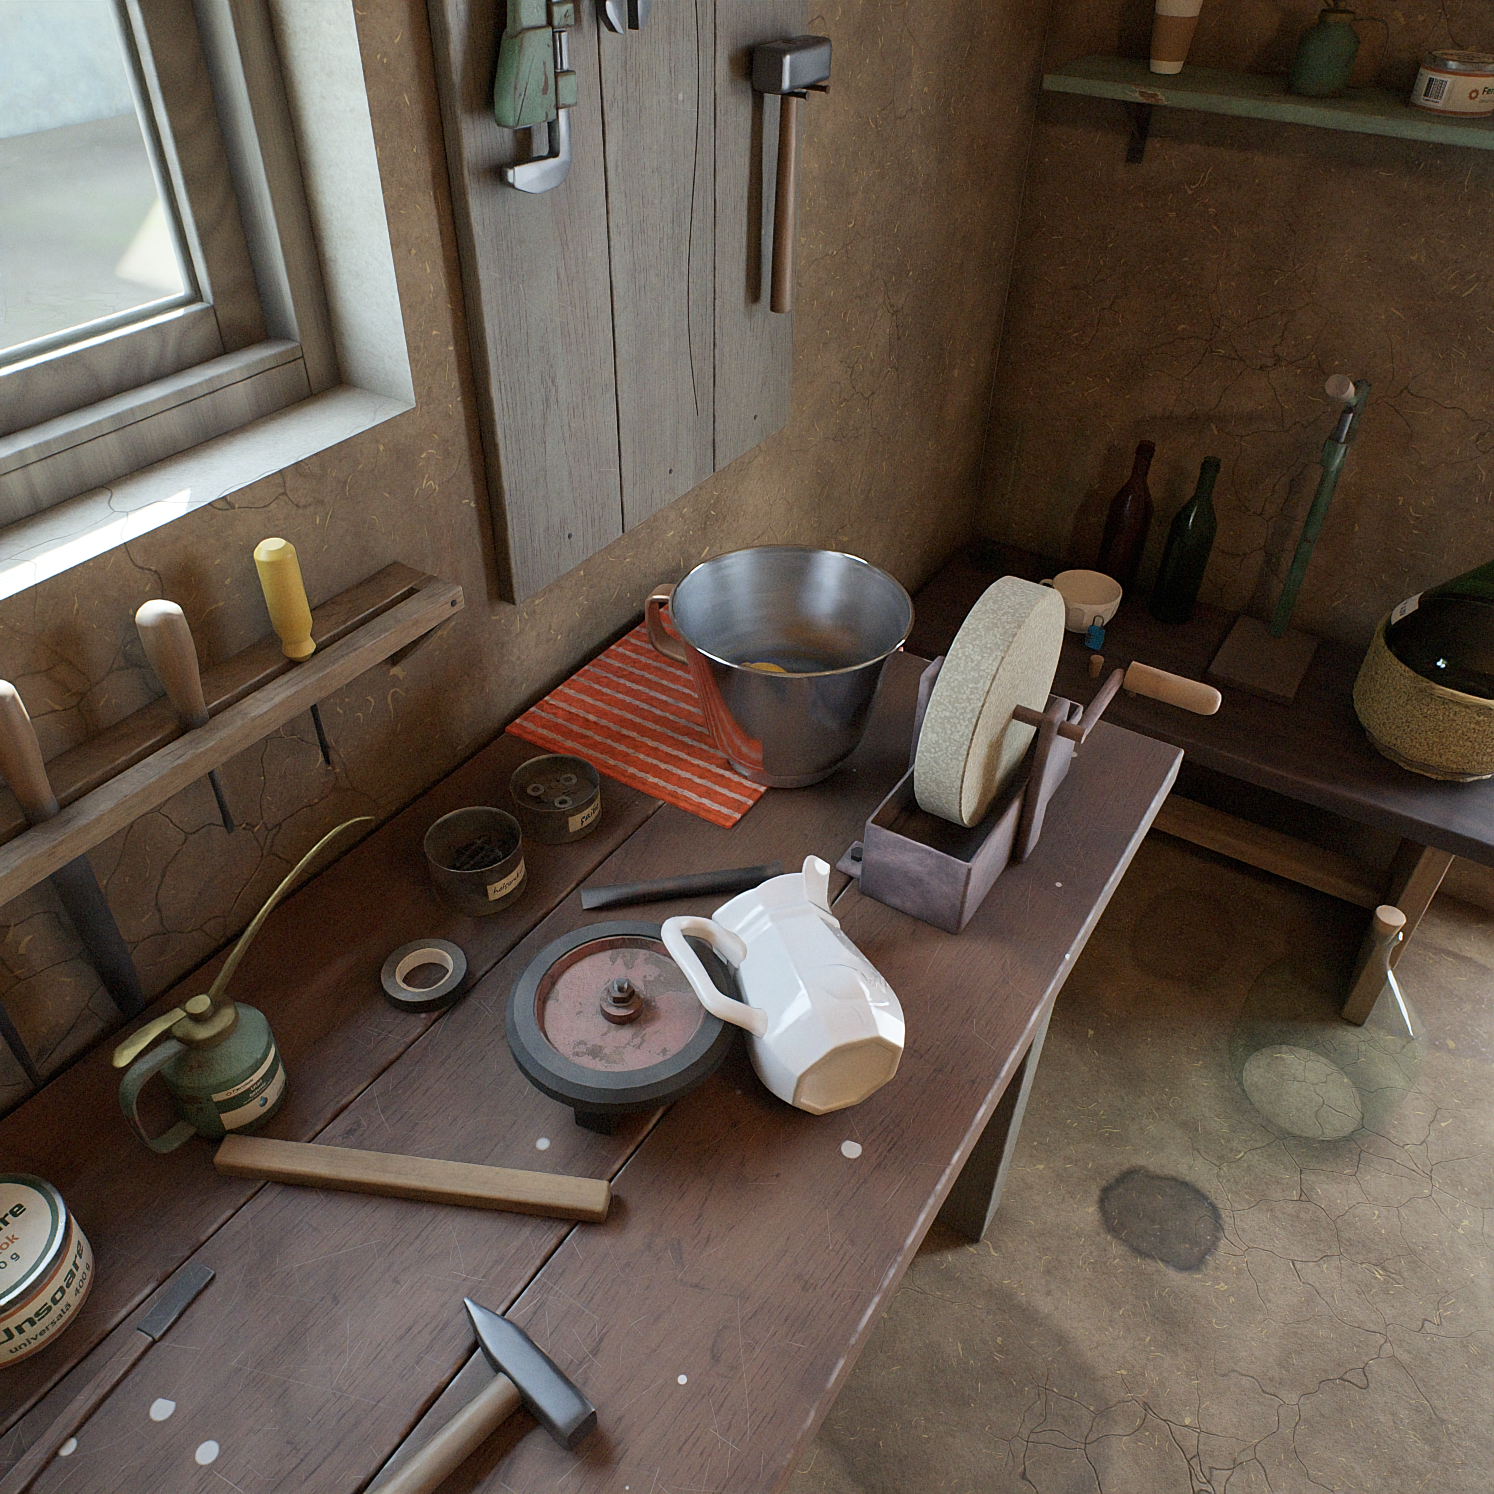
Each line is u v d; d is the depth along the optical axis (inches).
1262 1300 65.67
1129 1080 76.65
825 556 47.83
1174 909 88.42
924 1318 64.51
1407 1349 63.77
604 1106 32.52
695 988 34.19
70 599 32.23
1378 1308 65.46
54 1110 35.32
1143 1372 62.55
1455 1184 71.41
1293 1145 73.23
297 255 38.30
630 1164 34.35
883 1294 31.82
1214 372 79.51
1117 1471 58.85
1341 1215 69.69
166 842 37.81
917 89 62.60
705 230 49.52
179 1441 28.43
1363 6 65.35
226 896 40.78
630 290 46.69
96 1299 31.01
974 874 39.94
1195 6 66.16
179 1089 33.23
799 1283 31.74
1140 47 71.92
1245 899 89.37
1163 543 87.67
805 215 57.54
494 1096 36.01
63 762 33.24
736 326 54.09
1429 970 84.36
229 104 35.61
